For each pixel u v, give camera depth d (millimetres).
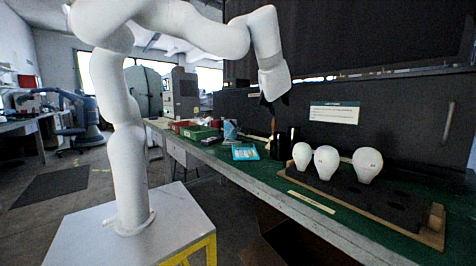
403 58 702
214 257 536
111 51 452
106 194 1826
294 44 1084
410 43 682
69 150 3185
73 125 5657
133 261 416
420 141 494
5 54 3500
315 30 978
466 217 358
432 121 472
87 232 508
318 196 439
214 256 535
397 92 523
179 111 2139
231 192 1845
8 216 1490
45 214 1512
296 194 448
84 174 2316
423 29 652
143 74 2553
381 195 387
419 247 287
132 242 471
